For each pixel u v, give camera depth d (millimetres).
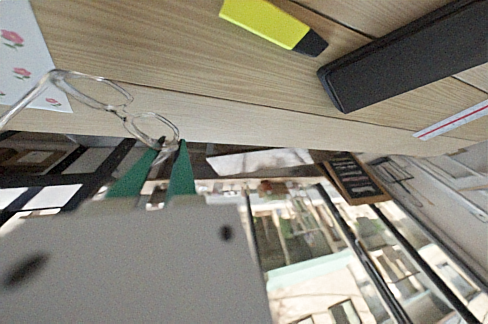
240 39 137
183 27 124
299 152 1092
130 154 1355
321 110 242
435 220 2165
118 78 154
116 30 120
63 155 1291
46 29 114
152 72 153
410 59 148
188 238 51
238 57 151
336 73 151
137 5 109
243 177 1478
